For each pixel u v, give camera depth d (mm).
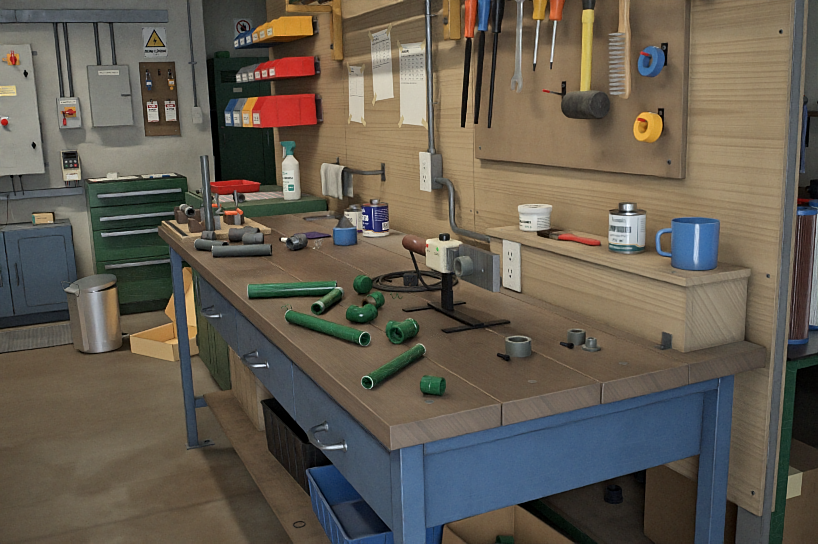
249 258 2331
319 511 2121
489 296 1789
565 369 1291
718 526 1453
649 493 2003
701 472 1450
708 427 1422
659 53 1466
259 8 8415
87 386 3943
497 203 2149
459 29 2212
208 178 2588
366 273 2074
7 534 2551
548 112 1862
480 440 1198
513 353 1362
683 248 1374
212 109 7936
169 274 5357
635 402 1314
